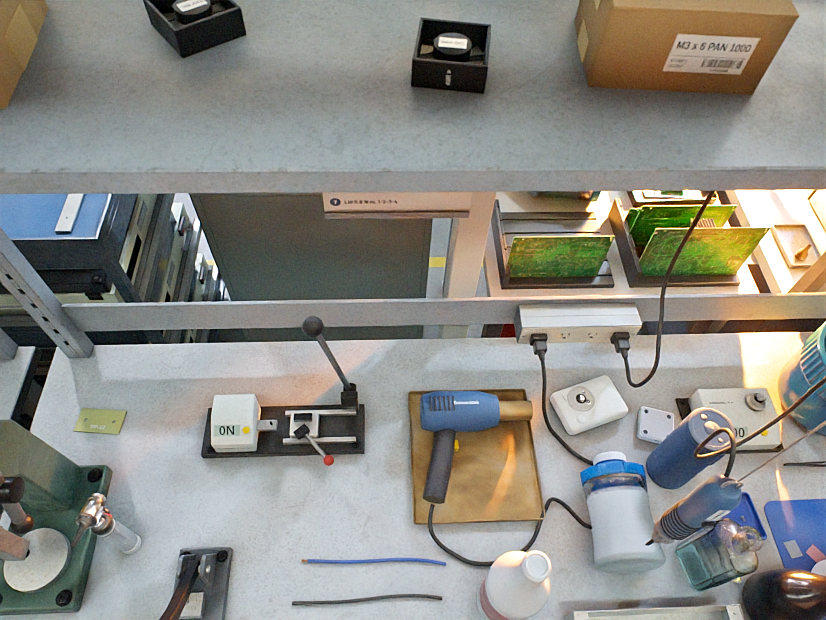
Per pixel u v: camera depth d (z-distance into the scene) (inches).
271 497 40.10
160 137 17.69
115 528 34.66
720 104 19.52
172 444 41.86
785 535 39.88
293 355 46.08
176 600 32.21
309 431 41.18
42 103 18.33
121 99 18.57
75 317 42.32
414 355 46.47
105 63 19.52
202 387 44.33
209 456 41.05
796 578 33.82
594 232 53.53
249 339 74.03
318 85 19.30
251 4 21.71
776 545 39.55
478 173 17.55
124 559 37.65
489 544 38.96
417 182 17.74
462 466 41.67
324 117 18.45
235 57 19.95
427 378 45.42
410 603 36.87
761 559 39.06
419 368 45.86
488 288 50.62
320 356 46.12
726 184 18.38
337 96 19.03
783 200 57.26
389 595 36.91
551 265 49.35
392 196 32.09
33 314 40.29
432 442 42.55
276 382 44.77
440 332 52.89
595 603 37.25
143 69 19.42
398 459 41.86
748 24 17.86
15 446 32.21
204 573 34.79
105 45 20.05
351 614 36.42
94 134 17.66
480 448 42.44
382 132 18.17
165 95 18.75
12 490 28.55
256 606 36.47
